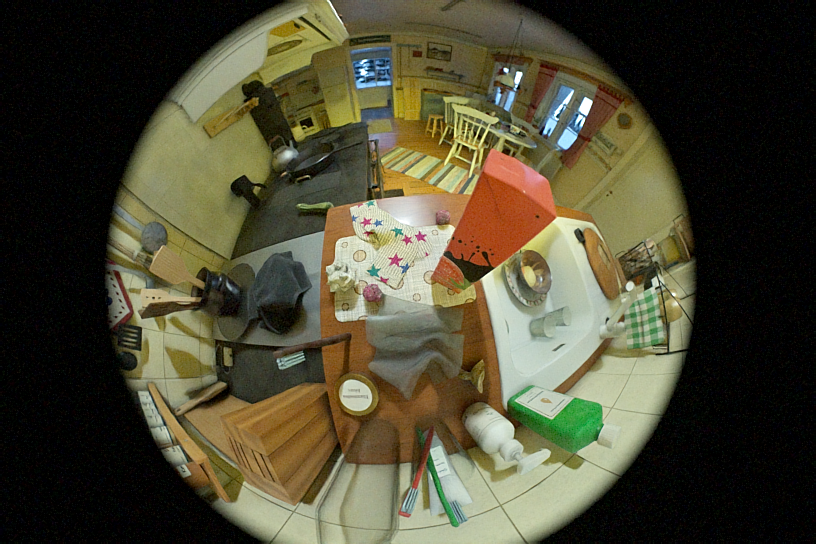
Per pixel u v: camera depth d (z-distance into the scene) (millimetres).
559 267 388
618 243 703
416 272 304
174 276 92
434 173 1756
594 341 213
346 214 364
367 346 258
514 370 223
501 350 240
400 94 2216
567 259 349
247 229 489
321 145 626
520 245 112
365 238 328
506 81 613
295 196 536
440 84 1927
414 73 1664
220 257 383
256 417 95
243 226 500
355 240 332
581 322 282
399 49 1040
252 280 334
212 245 333
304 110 1812
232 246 450
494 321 261
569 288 348
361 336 264
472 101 1592
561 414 87
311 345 133
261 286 272
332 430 192
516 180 77
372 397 202
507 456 80
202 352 222
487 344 254
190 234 217
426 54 1156
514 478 64
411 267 308
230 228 429
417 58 1271
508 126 1244
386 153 1975
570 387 189
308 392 221
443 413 210
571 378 198
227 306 254
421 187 1648
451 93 2061
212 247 333
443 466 100
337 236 340
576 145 763
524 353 327
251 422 81
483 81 1586
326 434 171
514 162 89
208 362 233
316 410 181
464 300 283
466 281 227
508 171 82
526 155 1796
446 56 1150
